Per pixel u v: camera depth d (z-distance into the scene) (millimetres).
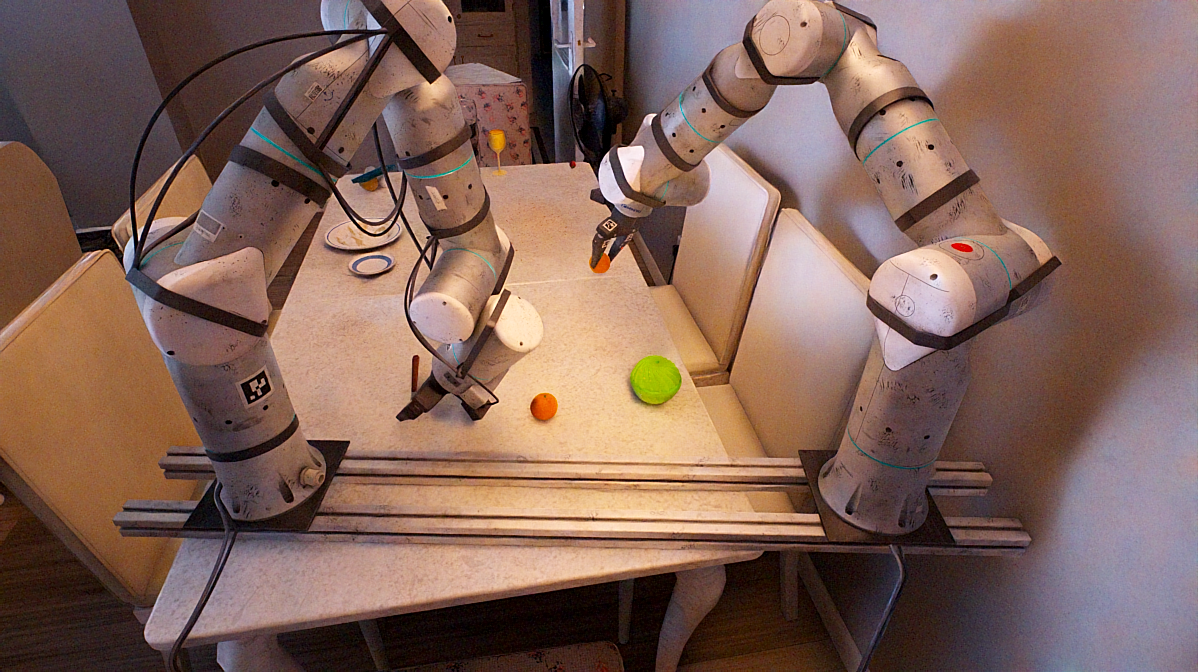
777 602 1706
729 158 1763
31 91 3015
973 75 1002
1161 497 771
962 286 705
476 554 941
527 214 1942
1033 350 938
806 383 1342
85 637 1614
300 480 953
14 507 1952
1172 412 749
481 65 3110
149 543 1252
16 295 2025
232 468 893
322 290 1563
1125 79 767
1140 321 777
